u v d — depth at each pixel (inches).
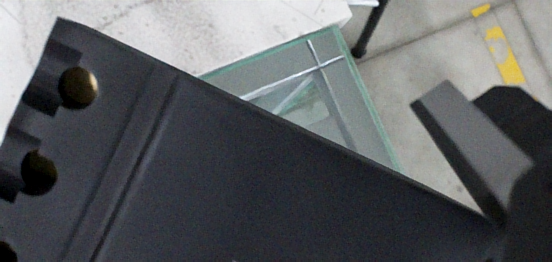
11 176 4.28
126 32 16.23
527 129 3.40
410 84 58.24
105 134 4.13
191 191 3.58
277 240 3.68
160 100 4.16
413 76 58.42
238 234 3.64
